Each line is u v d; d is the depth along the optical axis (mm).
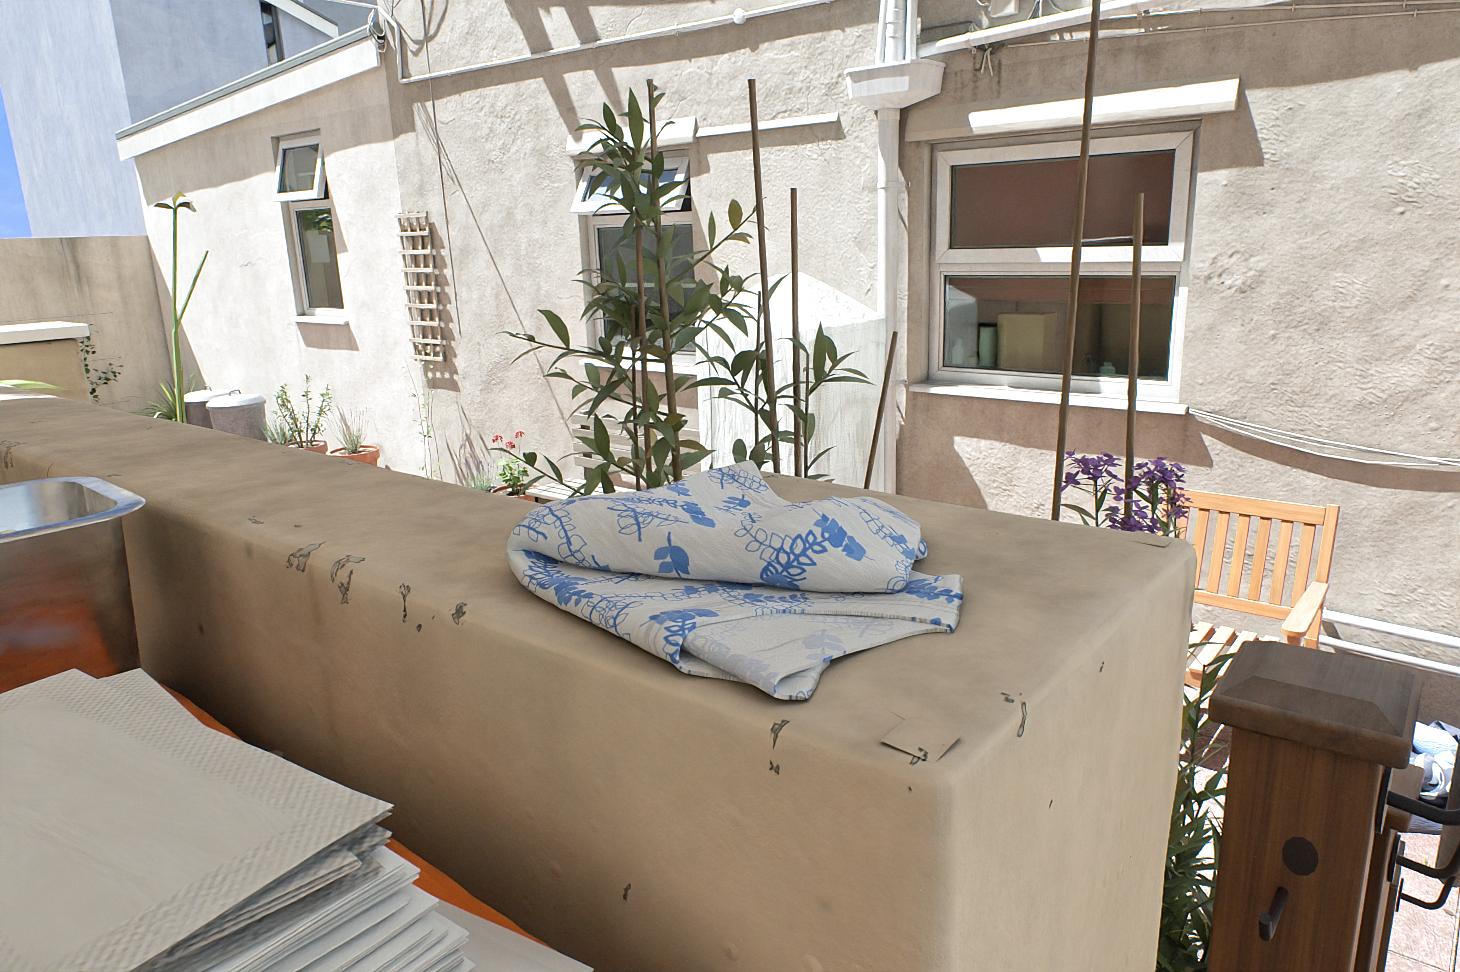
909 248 4559
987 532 557
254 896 279
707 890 398
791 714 362
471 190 6488
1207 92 3623
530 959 375
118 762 345
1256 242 3653
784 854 365
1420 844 3043
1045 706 379
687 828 397
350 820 306
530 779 462
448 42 6307
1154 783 522
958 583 455
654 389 1345
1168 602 496
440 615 484
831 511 469
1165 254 3909
